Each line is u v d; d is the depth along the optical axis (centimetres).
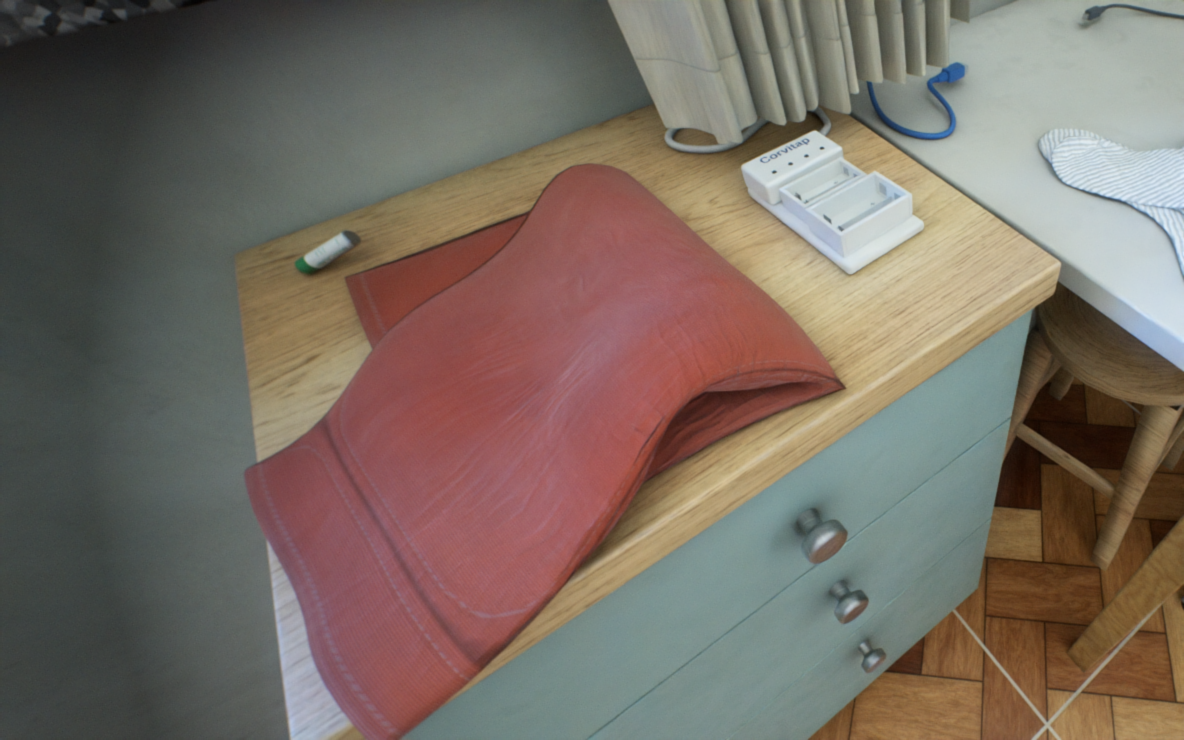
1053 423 122.0
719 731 55.4
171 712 57.9
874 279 36.6
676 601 35.0
